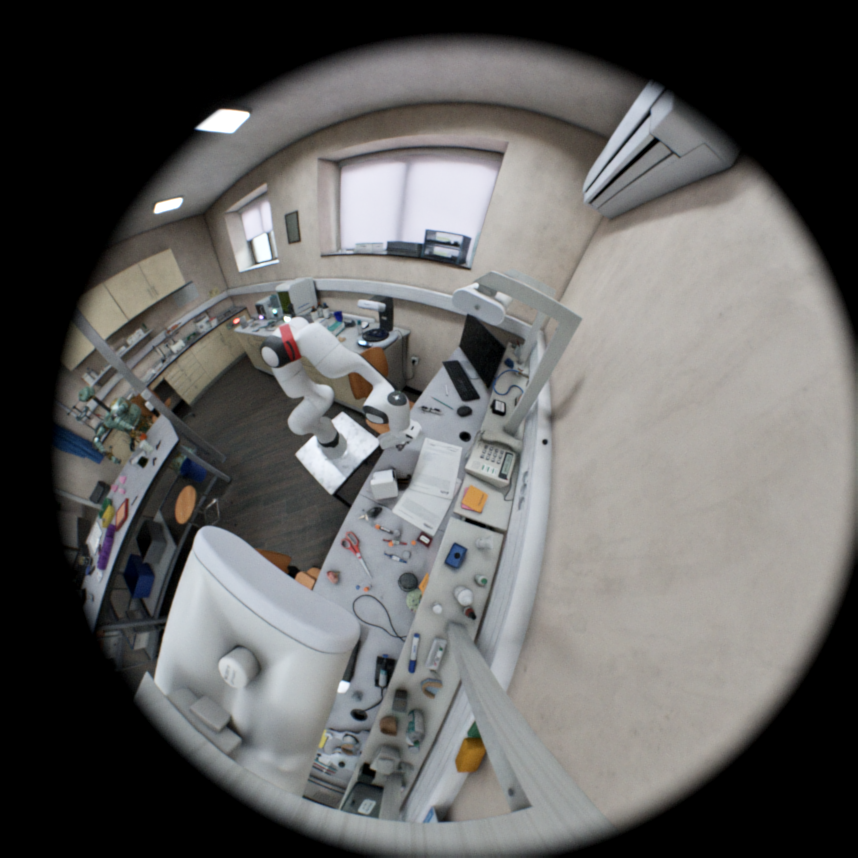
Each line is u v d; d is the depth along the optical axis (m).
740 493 0.059
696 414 0.132
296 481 1.369
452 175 0.510
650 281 0.210
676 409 0.168
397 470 0.858
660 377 0.205
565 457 0.468
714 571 0.061
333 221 0.783
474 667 0.201
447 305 1.241
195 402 1.203
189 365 0.897
